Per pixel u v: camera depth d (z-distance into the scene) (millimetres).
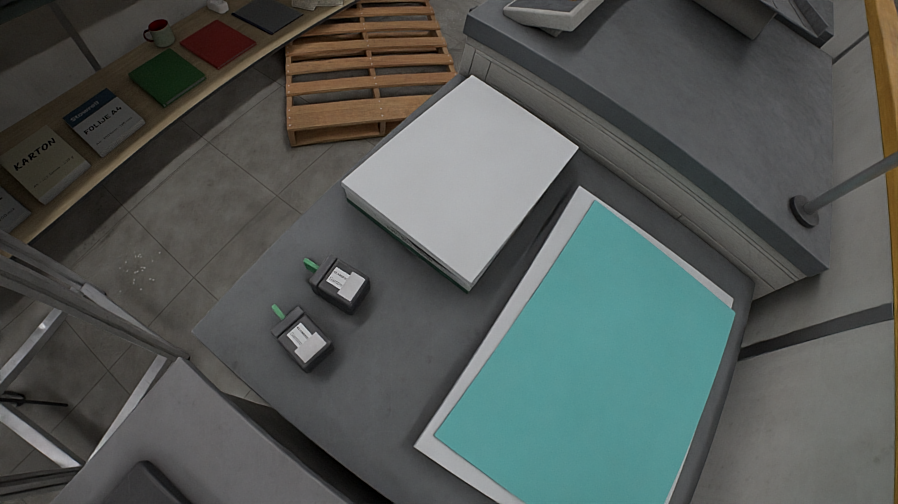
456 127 578
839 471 392
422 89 1905
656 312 547
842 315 515
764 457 502
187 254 1386
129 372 1181
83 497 319
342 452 430
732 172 559
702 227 637
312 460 521
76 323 1204
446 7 2241
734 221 586
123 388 1157
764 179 570
